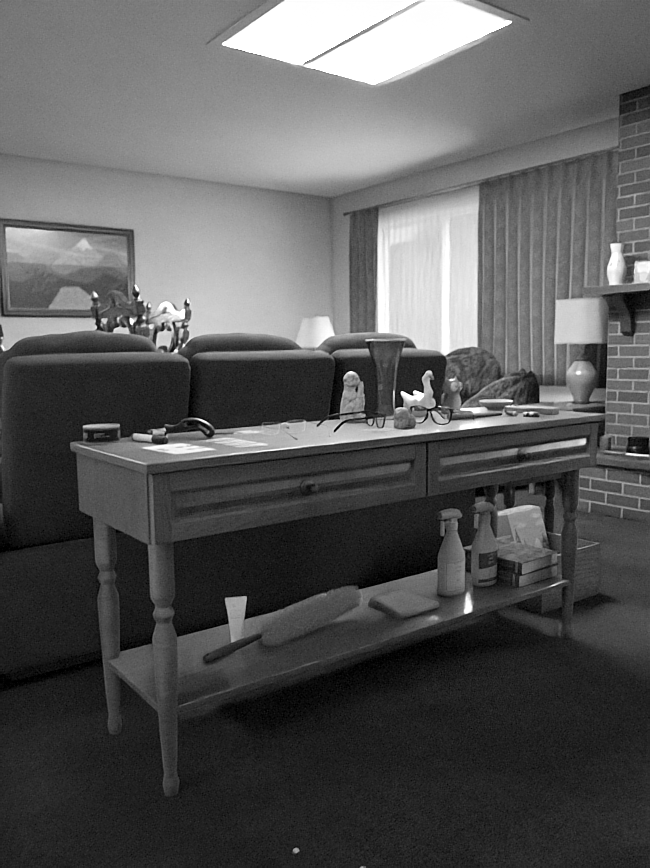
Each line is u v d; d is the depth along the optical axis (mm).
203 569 2413
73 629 2173
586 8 3261
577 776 1646
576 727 1859
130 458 1499
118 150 5474
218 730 1873
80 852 1417
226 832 1472
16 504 2078
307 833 1466
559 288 5162
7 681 2167
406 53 3782
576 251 5038
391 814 1523
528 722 1889
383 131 5100
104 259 5999
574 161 5020
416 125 4971
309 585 2680
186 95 4318
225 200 6616
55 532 2167
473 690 2072
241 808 1550
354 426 2056
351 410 2174
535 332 5366
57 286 5795
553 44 3653
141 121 4793
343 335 2805
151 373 2182
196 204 6452
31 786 1637
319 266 7284
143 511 1490
